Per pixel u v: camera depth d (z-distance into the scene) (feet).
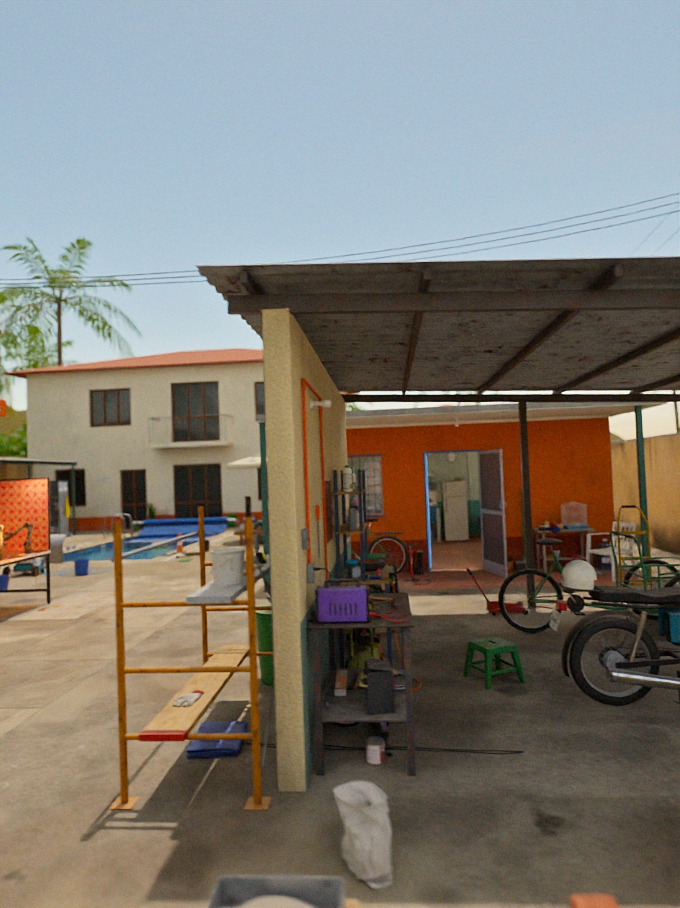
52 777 11.425
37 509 28.487
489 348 16.429
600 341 15.653
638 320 13.315
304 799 10.312
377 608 12.525
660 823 9.242
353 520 17.551
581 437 32.899
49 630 23.051
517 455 33.136
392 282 10.793
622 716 13.216
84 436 72.035
